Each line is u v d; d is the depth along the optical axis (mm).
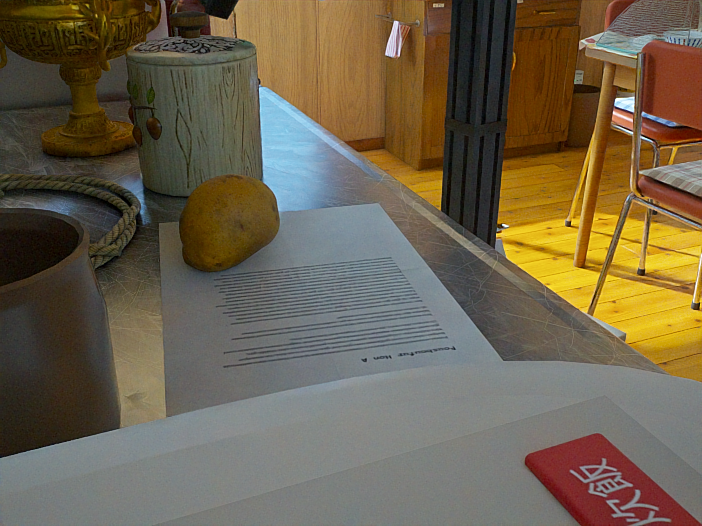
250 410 161
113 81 1137
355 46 3391
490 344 489
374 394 165
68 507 135
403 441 149
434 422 155
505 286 566
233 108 724
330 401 163
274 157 866
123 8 816
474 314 527
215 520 131
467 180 1048
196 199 566
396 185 769
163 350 486
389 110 3510
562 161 3448
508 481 138
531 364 178
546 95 3413
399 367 465
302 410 160
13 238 373
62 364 319
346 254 618
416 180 3216
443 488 137
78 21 788
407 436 151
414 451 146
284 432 153
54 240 367
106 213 707
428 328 508
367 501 134
